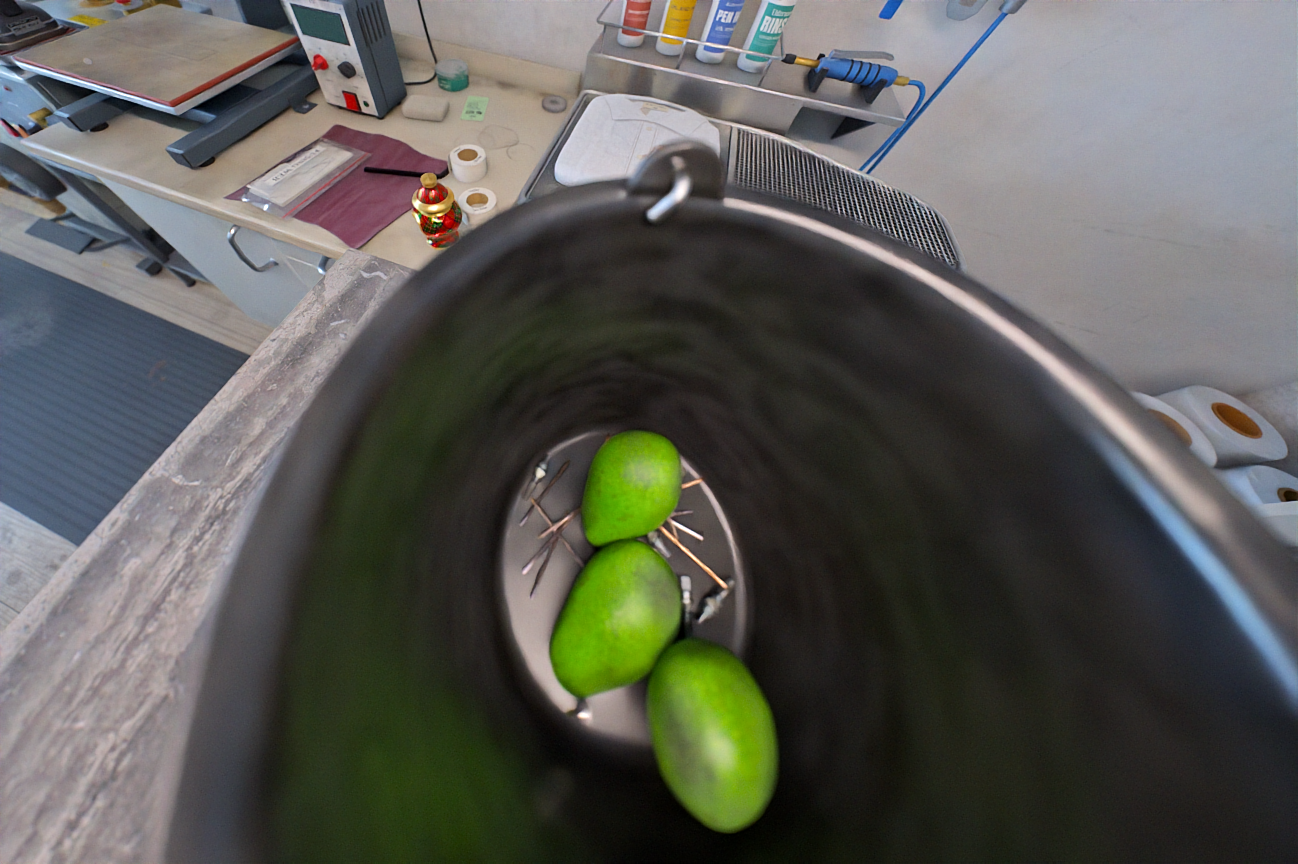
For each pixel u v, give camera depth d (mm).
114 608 280
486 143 805
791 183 619
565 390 306
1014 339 161
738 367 268
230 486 331
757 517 300
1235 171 651
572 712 226
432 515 193
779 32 659
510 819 162
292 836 86
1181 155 659
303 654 104
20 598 927
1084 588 143
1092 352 984
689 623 280
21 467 1087
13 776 233
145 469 1101
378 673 133
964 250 905
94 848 219
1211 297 801
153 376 1263
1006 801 141
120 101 769
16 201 1568
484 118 863
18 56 664
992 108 699
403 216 662
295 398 379
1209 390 895
